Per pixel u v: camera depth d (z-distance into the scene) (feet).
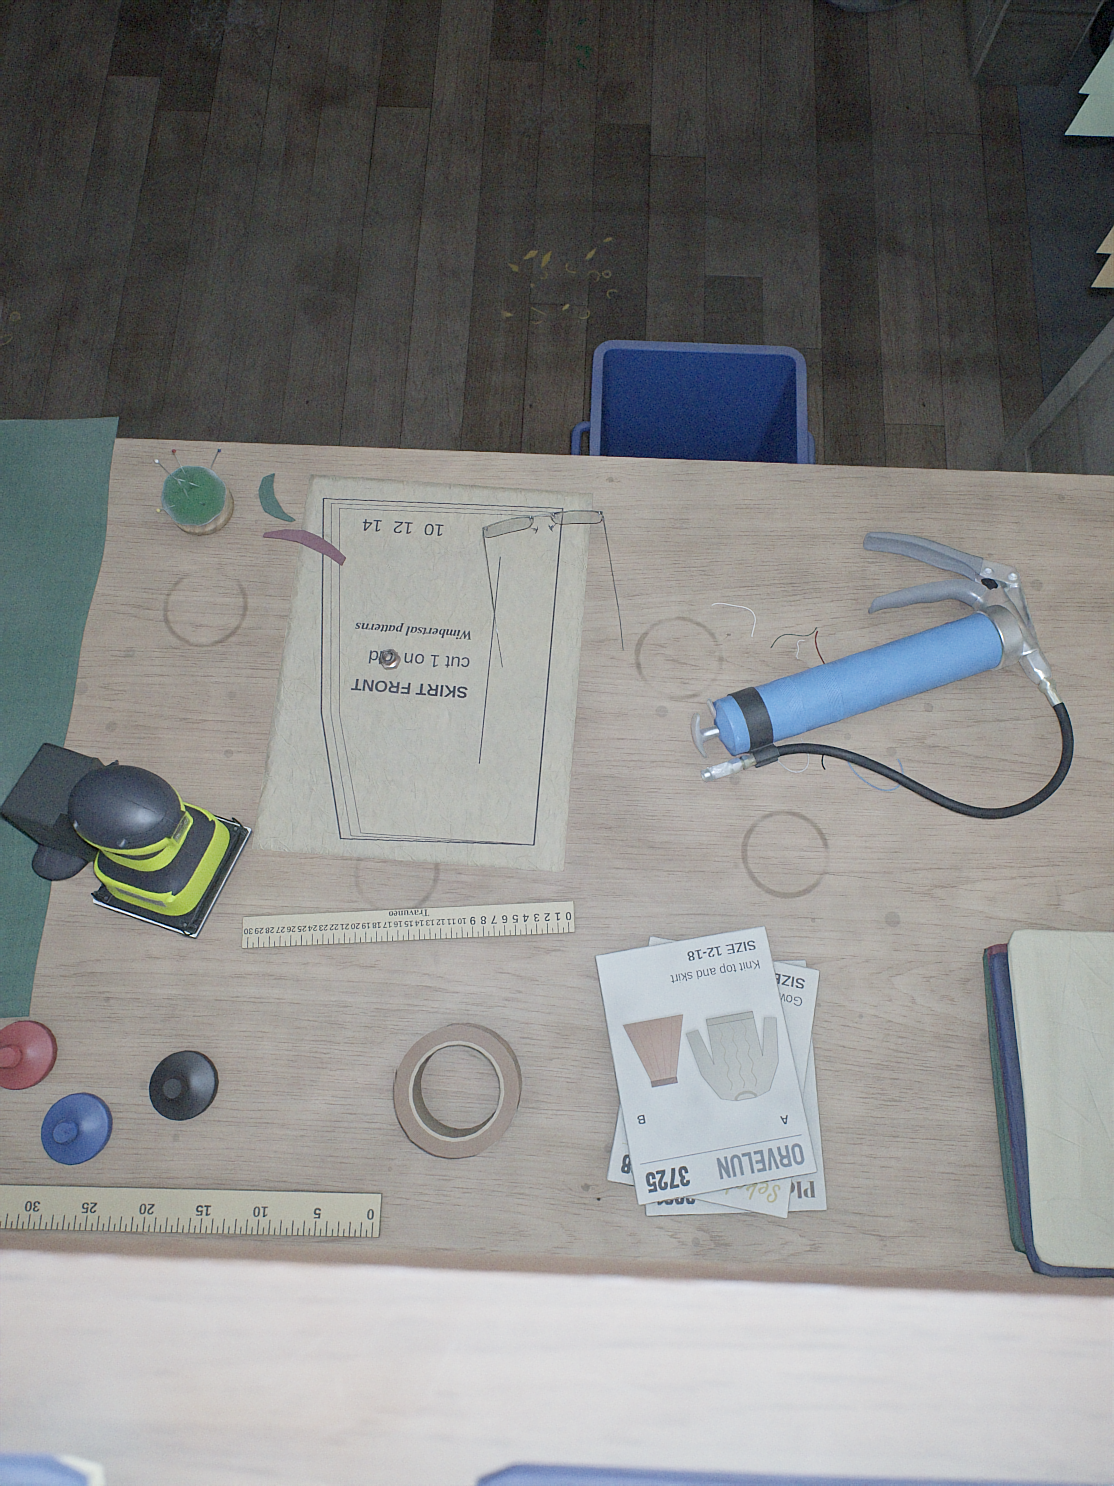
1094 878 2.899
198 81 7.267
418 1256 0.889
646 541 3.160
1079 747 2.997
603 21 7.421
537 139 7.152
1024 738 3.003
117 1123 2.722
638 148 7.134
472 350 6.716
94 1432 0.819
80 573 3.123
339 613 3.094
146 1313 0.841
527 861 2.904
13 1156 2.700
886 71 7.316
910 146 7.149
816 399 6.632
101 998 2.804
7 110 7.196
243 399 6.616
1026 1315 0.843
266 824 2.928
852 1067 2.766
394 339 6.737
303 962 2.831
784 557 3.148
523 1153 2.707
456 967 2.829
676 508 3.189
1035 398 6.642
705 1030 2.732
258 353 6.704
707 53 7.350
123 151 7.113
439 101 7.233
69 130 7.155
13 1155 2.701
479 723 3.008
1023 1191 2.560
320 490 3.199
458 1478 0.812
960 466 6.515
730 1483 0.790
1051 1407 0.826
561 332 6.756
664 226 6.973
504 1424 0.822
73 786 2.454
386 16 7.430
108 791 2.359
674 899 2.879
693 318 6.787
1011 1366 0.834
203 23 7.401
